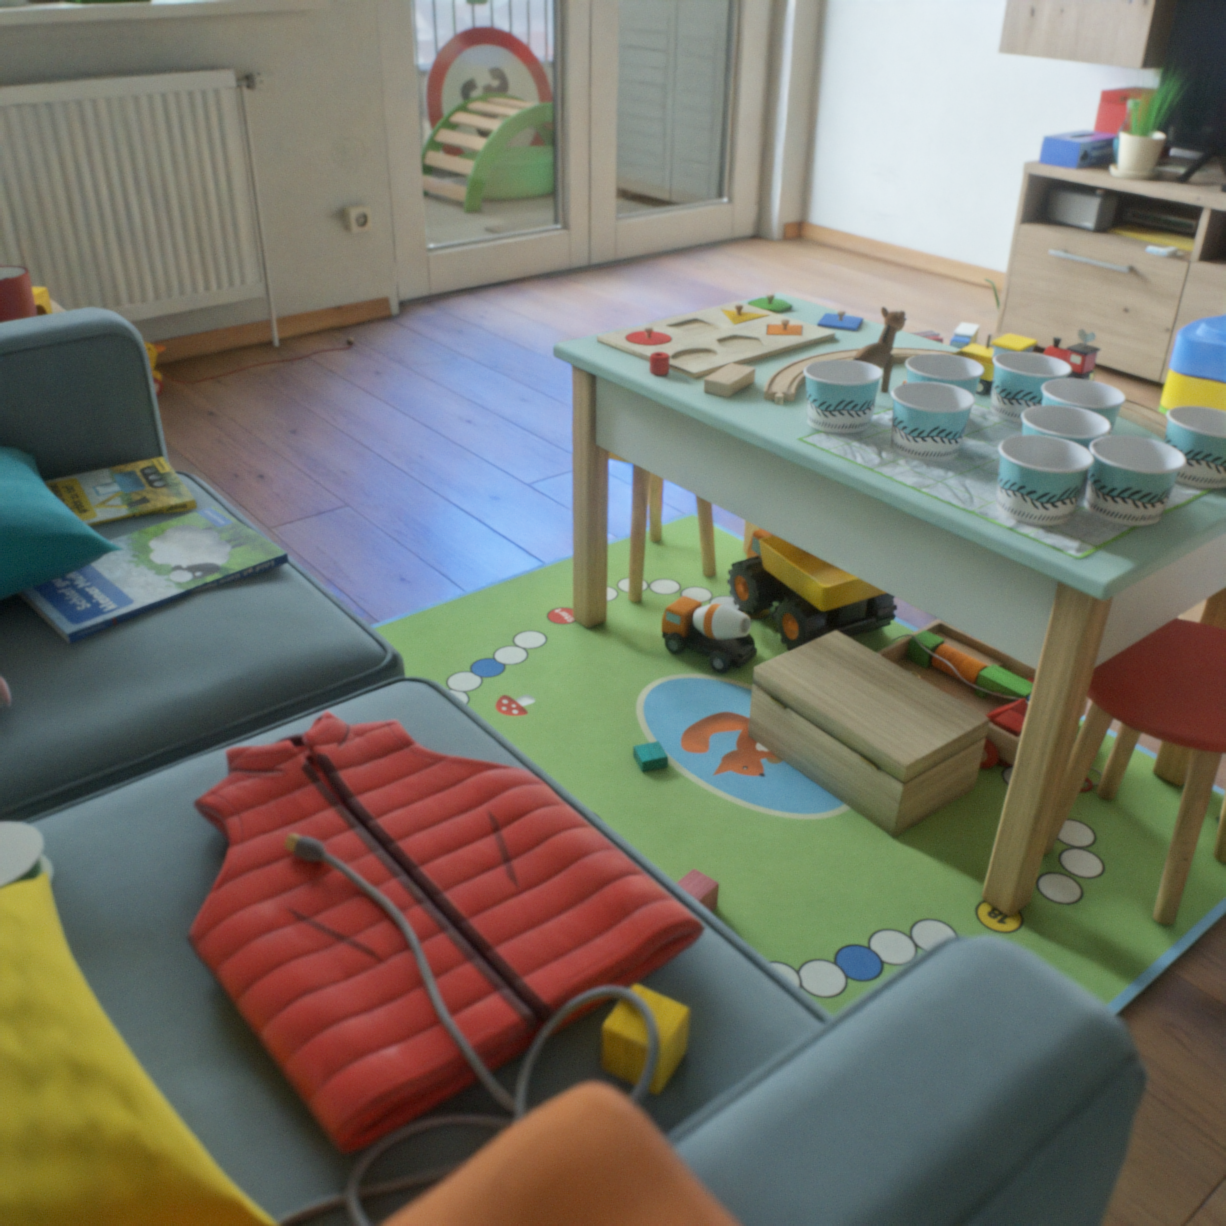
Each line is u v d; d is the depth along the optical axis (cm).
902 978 56.5
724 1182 46.0
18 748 98.5
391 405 285.2
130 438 150.1
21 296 154.8
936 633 186.8
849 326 180.6
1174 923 138.6
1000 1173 47.5
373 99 318.8
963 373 149.2
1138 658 136.9
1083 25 300.1
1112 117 313.2
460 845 84.3
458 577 211.2
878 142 403.6
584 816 94.4
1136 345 300.5
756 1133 48.0
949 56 371.5
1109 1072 51.9
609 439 175.3
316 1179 64.3
